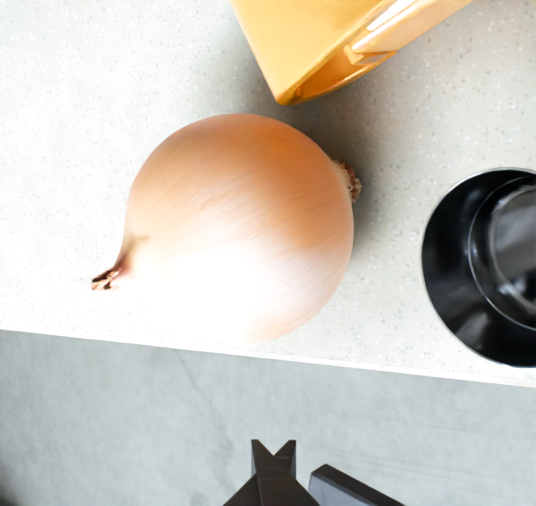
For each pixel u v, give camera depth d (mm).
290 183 296
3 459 2152
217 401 1699
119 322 435
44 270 461
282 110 355
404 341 343
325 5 279
